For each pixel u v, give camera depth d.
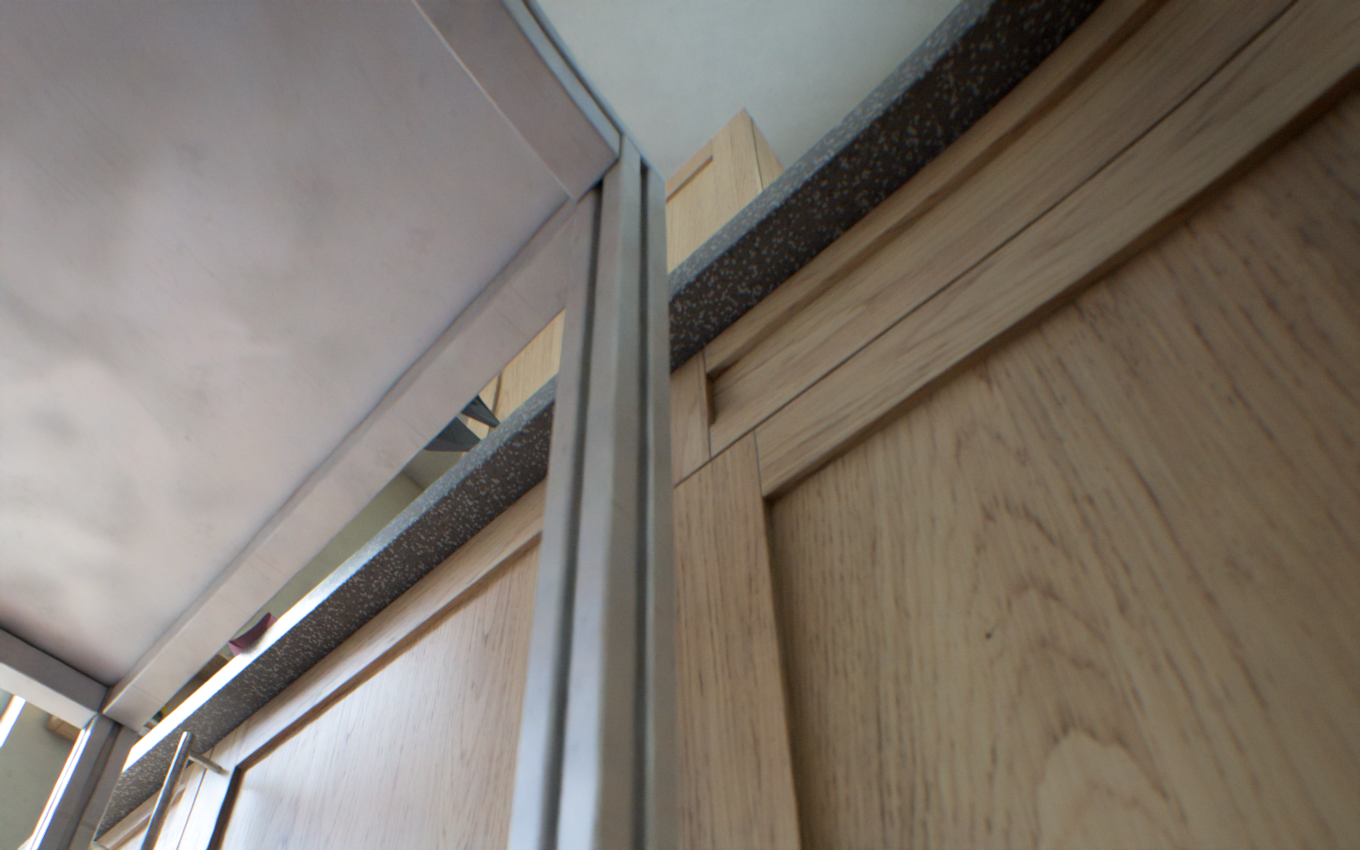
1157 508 0.382
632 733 0.331
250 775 0.959
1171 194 0.450
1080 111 0.542
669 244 1.625
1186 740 0.329
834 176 0.623
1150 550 0.375
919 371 0.516
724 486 0.595
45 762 1.472
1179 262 0.437
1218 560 0.353
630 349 0.457
